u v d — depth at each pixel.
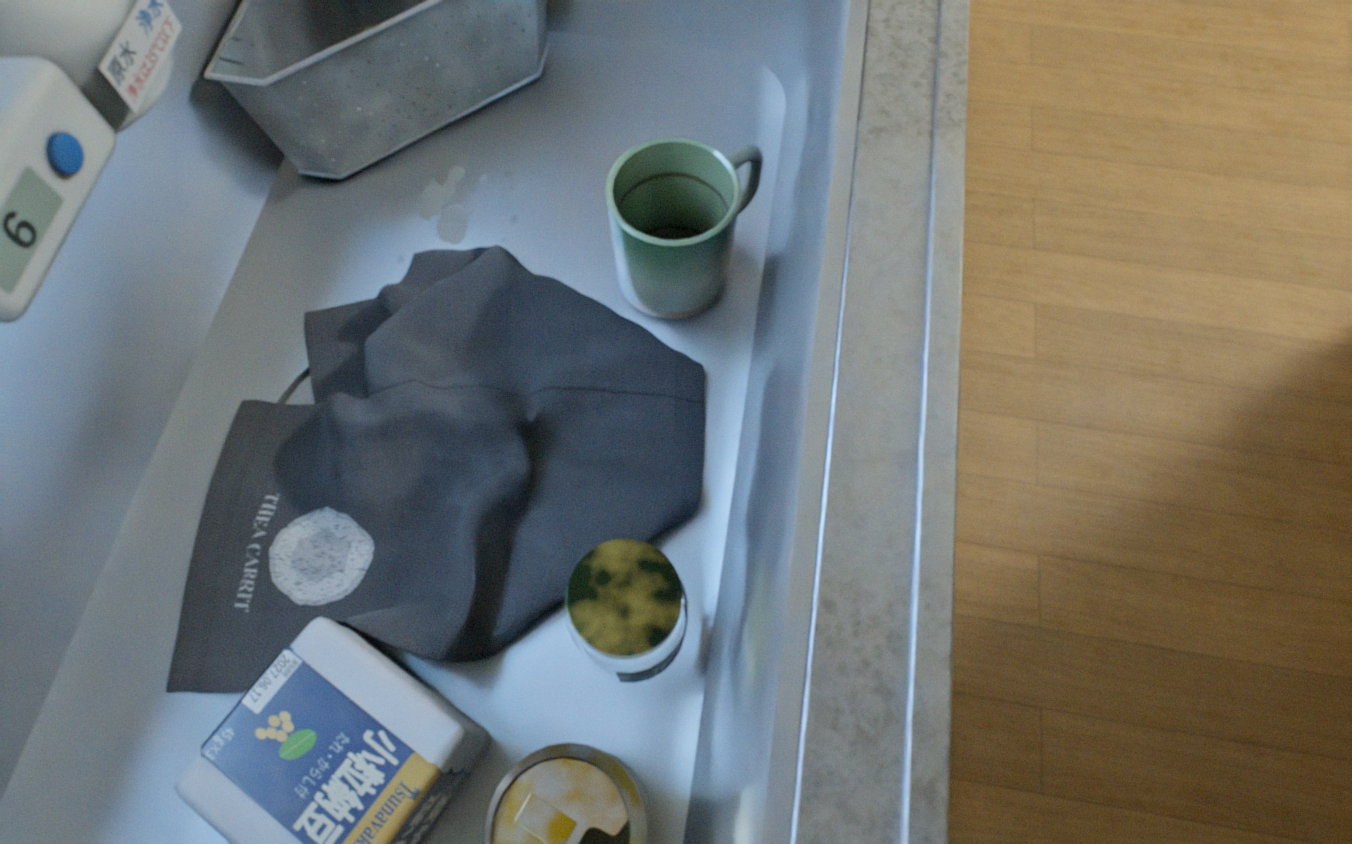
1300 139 1.470
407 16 0.541
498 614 0.486
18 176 0.216
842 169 0.374
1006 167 1.450
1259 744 1.073
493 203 0.619
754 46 0.661
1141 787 1.054
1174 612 1.141
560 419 0.537
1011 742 1.076
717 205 0.552
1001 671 1.112
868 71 0.397
